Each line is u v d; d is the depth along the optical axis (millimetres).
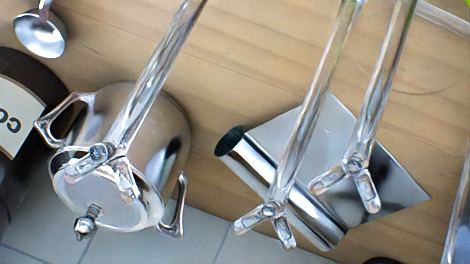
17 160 616
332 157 611
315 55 550
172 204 733
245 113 618
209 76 601
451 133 561
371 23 514
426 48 514
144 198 590
